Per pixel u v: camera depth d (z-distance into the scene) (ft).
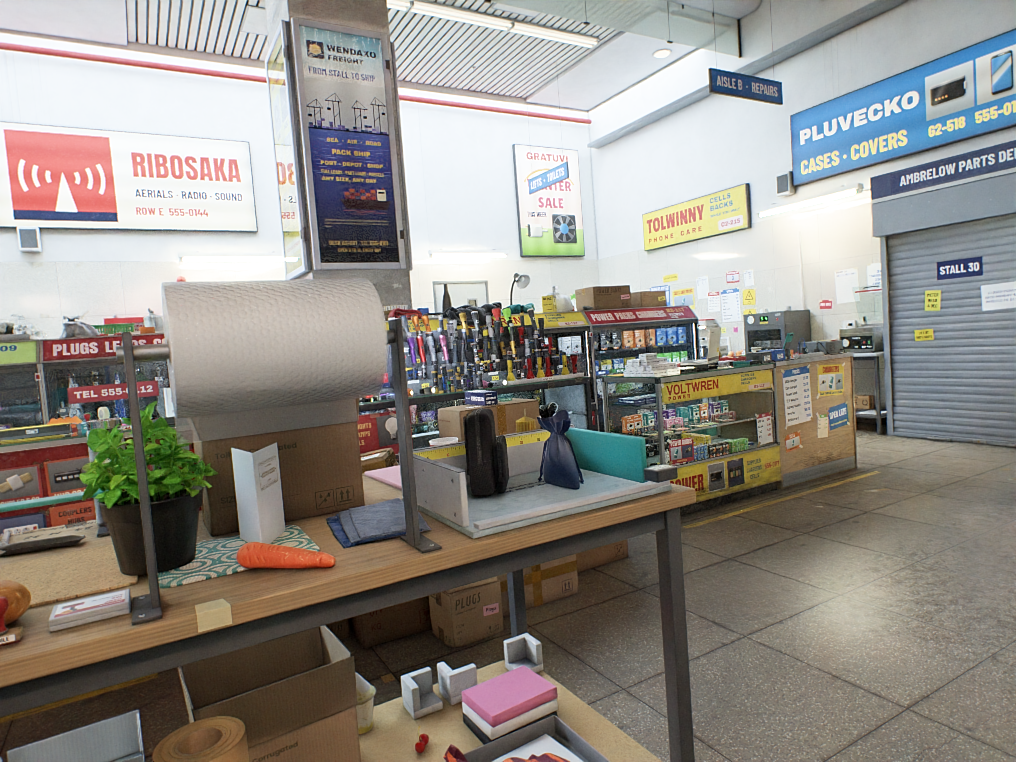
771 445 14.610
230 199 25.560
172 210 24.545
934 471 15.448
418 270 29.796
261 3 22.014
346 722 4.768
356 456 4.685
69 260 23.102
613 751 5.037
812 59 23.263
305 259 16.211
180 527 3.560
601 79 30.442
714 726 6.306
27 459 7.901
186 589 3.277
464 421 4.554
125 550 3.468
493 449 4.535
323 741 4.672
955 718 6.153
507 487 4.826
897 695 6.589
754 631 8.171
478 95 31.237
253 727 4.385
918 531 11.381
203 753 3.354
